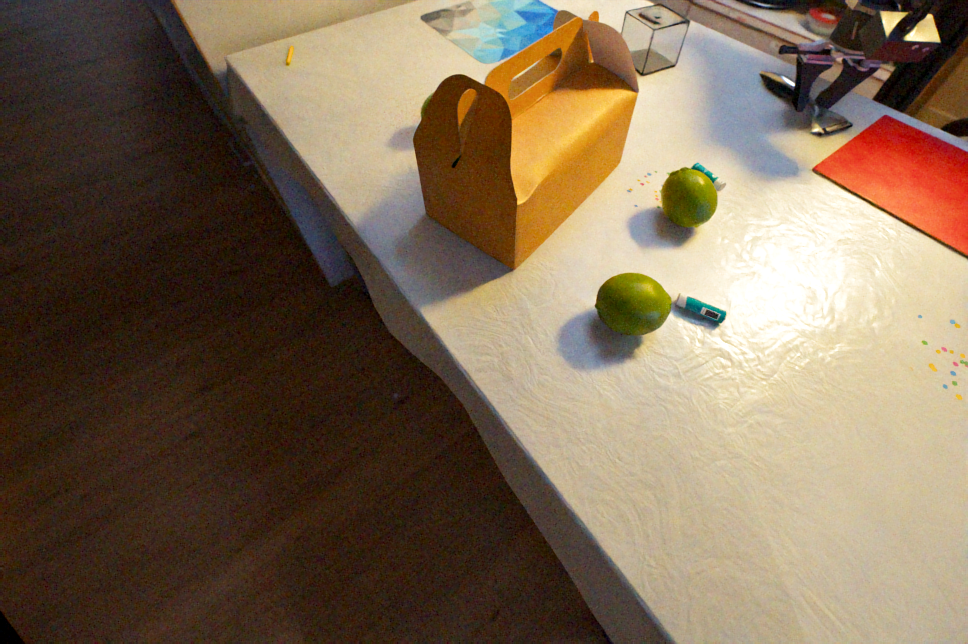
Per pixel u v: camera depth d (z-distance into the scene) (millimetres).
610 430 384
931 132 665
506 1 932
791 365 424
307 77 733
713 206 499
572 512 346
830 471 365
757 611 308
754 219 545
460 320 449
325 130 643
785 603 311
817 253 513
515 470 414
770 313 461
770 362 426
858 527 340
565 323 449
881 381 416
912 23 519
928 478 363
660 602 310
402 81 730
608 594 349
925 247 521
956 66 1720
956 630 301
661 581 317
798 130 663
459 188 453
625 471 363
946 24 736
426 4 918
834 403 401
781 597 313
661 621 303
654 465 366
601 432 382
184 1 716
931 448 378
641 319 402
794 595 314
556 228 524
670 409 396
